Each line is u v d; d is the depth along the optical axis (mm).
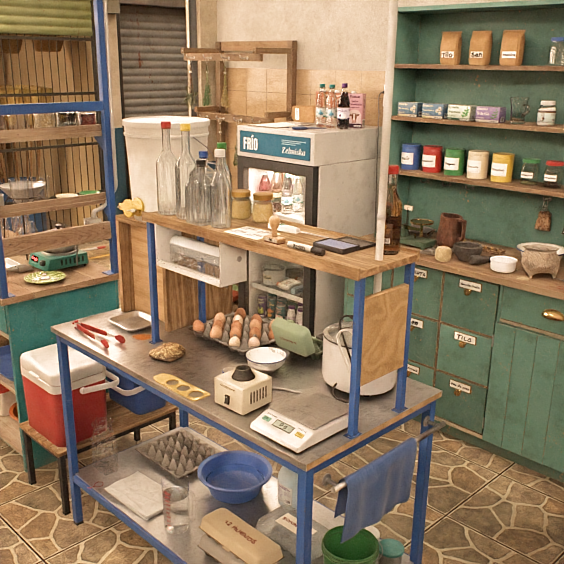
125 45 7021
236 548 2200
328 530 2232
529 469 3309
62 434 2862
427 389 2152
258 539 2220
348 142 3827
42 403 2888
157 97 7414
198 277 2181
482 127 3614
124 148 7188
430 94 3788
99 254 6856
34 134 2910
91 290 3262
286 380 2204
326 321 4056
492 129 3577
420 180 3861
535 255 3063
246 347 2406
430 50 3732
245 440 1927
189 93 4655
